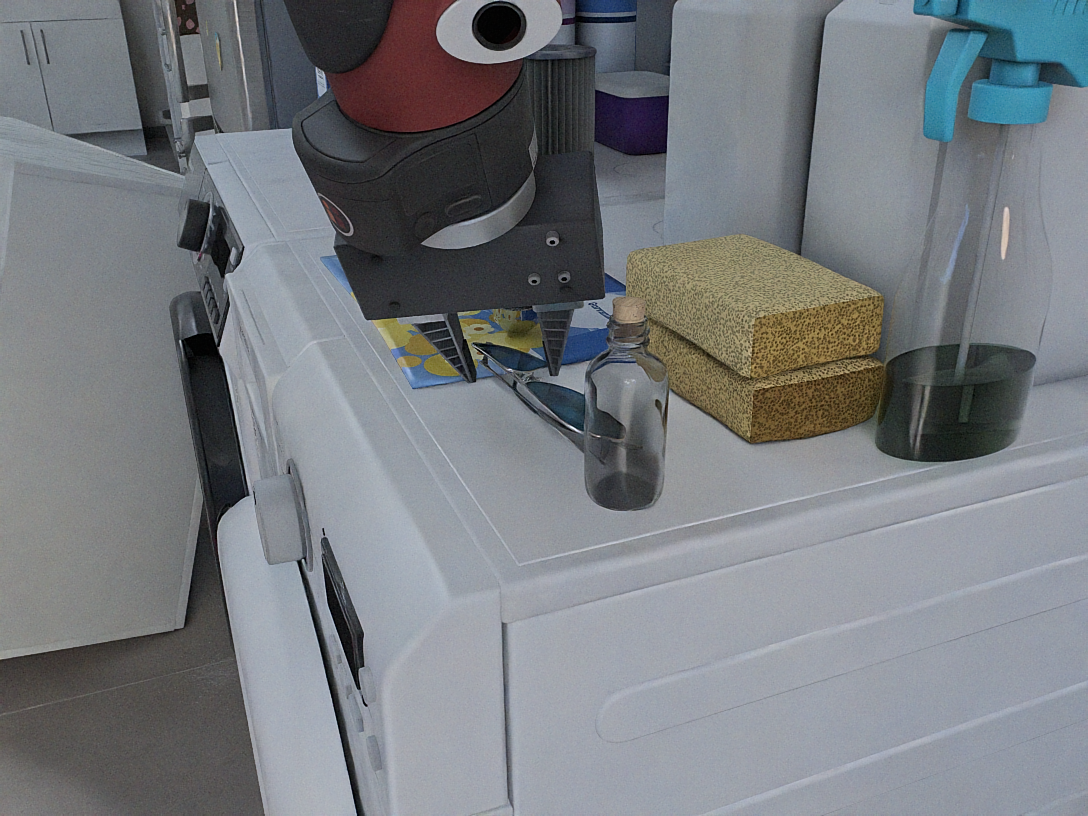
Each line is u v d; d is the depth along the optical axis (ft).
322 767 1.963
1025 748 2.094
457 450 1.777
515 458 1.747
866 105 1.801
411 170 1.355
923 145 1.700
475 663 1.438
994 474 1.707
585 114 3.699
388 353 2.193
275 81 4.987
